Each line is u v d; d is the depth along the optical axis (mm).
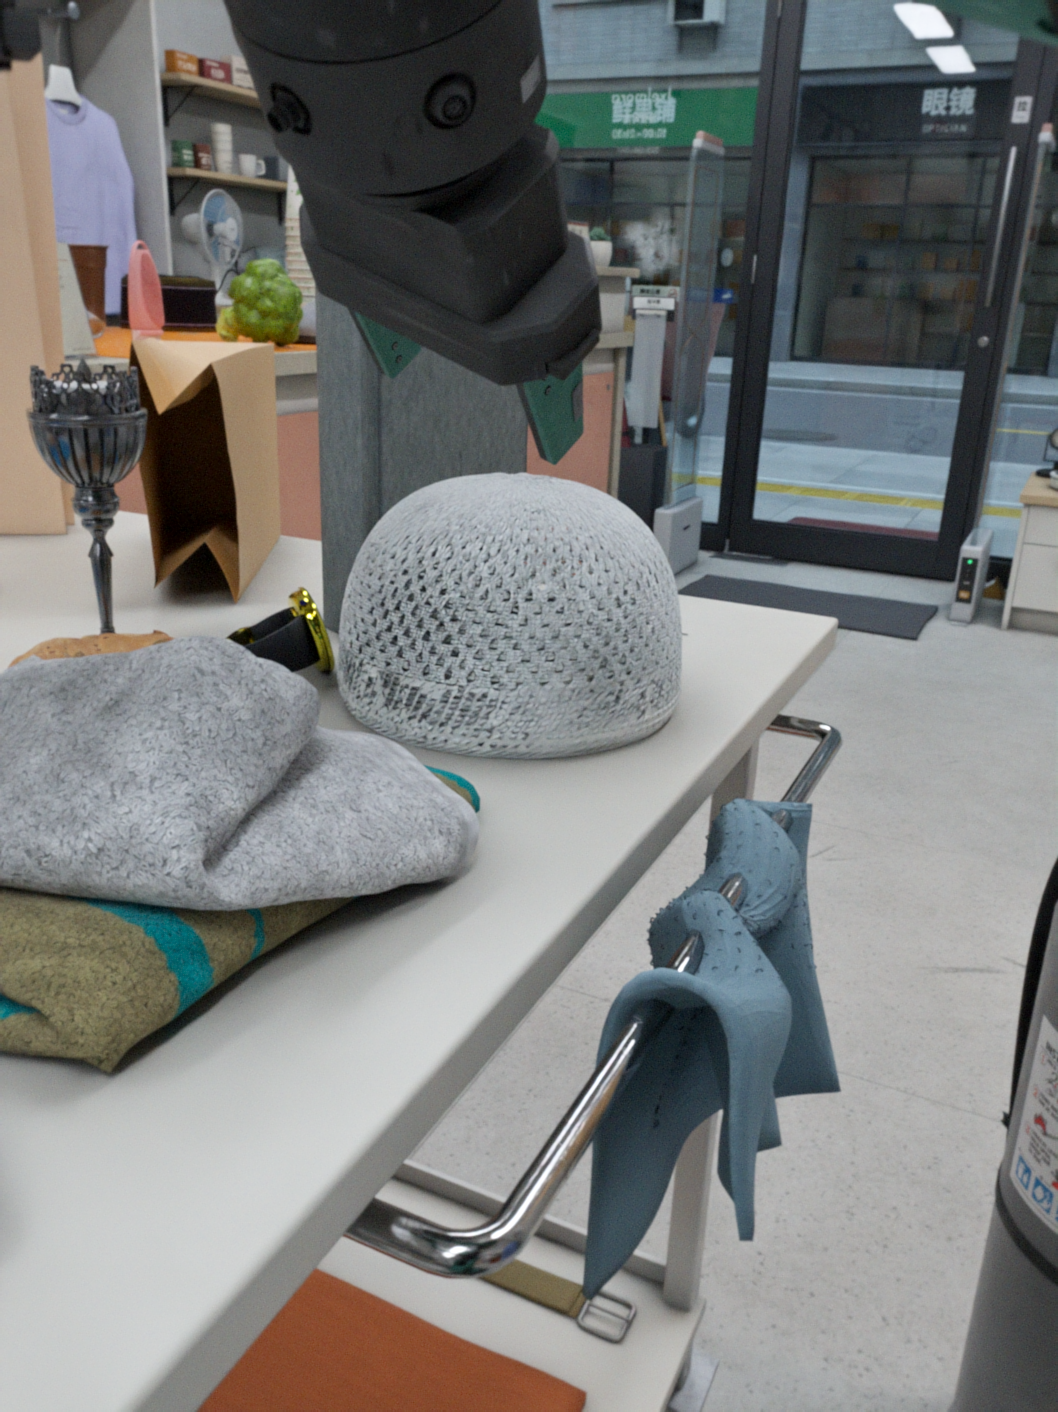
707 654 697
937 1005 1792
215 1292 250
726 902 450
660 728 577
